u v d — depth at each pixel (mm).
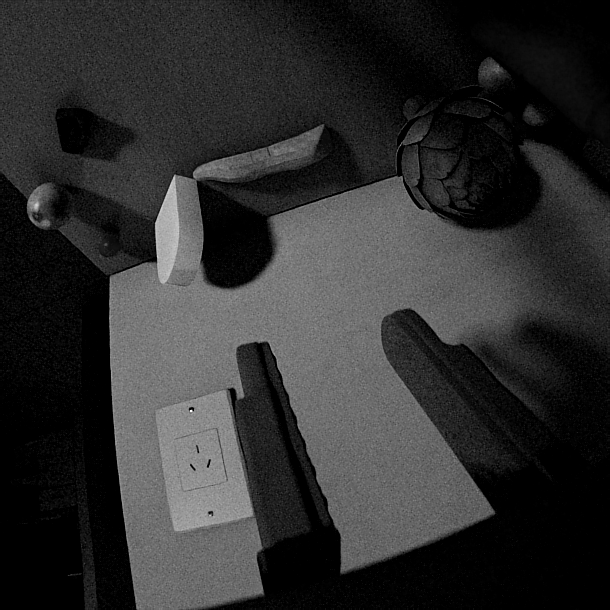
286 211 439
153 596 263
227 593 258
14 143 271
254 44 270
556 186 389
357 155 394
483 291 346
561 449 73
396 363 132
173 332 388
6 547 2939
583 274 332
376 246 393
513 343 316
